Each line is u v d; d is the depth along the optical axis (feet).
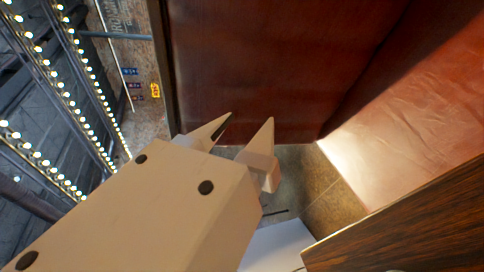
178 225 0.194
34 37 18.205
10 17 10.945
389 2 1.398
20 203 12.699
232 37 1.408
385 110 1.767
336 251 1.247
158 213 0.213
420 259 0.788
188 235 0.183
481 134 1.218
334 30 1.492
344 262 1.190
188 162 0.269
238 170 0.231
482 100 1.199
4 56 16.171
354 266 1.118
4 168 15.251
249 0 1.236
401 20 1.574
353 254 1.116
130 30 34.887
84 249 0.202
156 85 44.146
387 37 1.687
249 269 4.358
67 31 16.716
